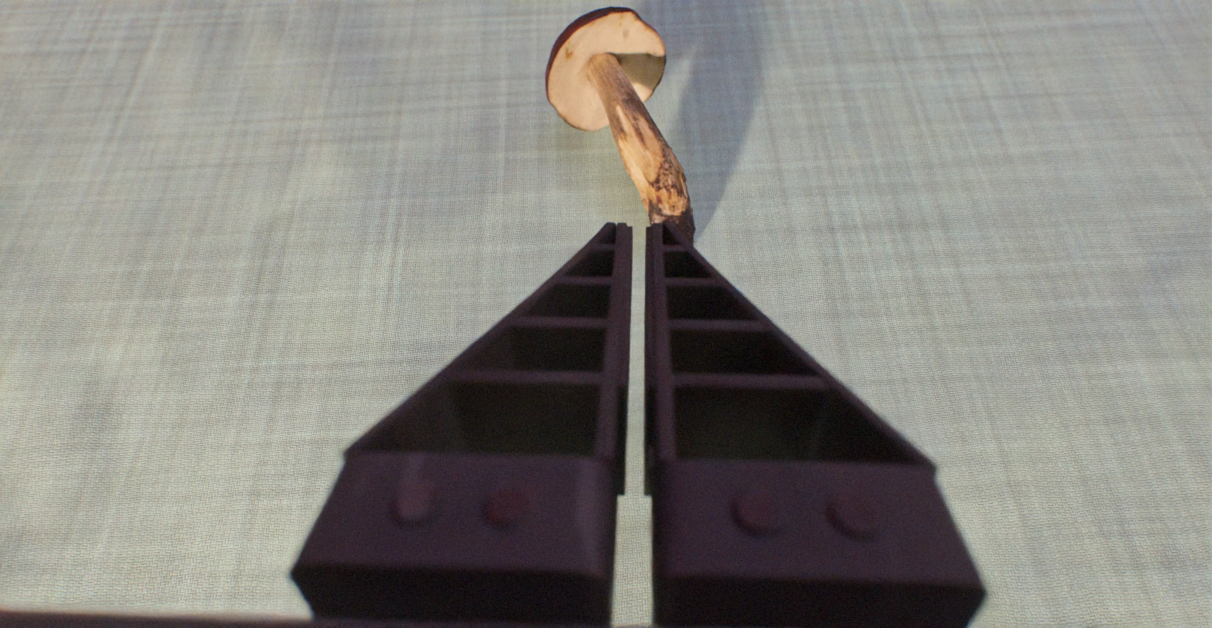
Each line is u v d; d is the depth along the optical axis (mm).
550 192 173
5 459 143
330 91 191
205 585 131
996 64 192
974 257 162
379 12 207
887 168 175
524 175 176
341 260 165
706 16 203
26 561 133
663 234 114
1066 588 127
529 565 50
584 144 181
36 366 153
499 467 58
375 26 204
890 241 164
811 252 163
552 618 55
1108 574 128
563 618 54
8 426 147
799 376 71
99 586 131
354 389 149
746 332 81
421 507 54
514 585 51
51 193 176
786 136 181
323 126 185
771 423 73
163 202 174
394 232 168
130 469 142
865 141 179
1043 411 144
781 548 51
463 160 179
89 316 159
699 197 172
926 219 167
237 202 174
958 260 161
